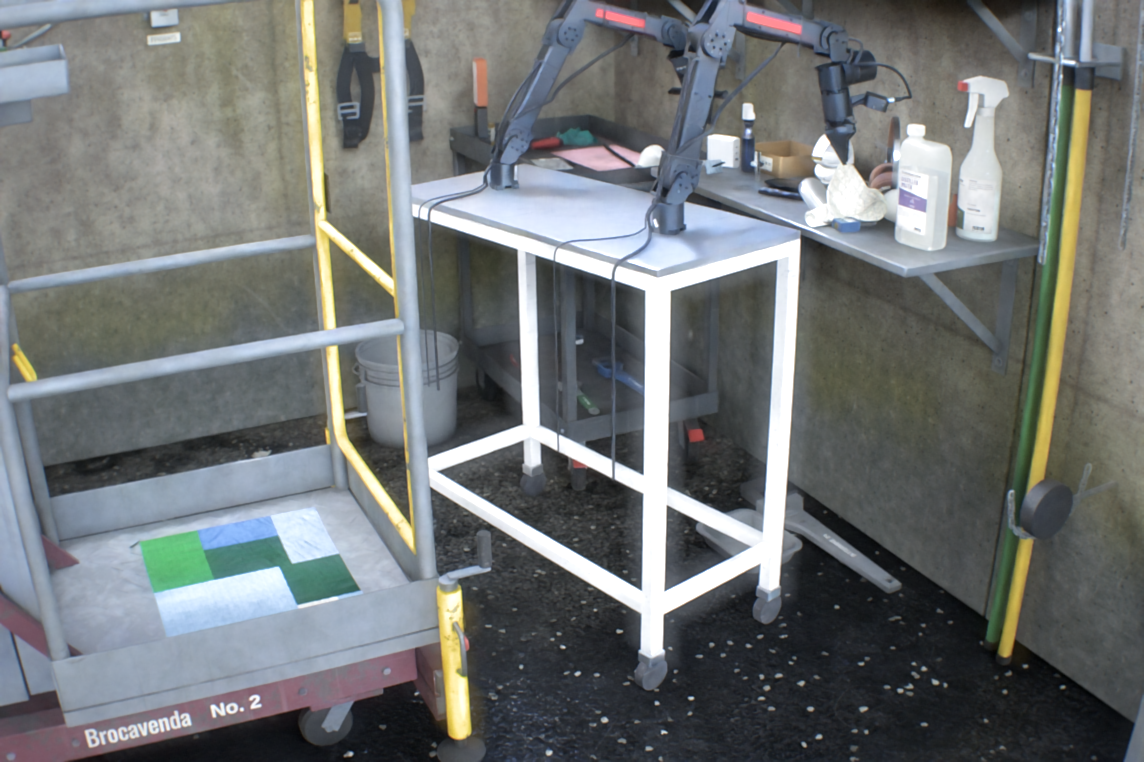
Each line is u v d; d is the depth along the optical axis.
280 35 3.216
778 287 2.279
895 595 2.631
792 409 3.104
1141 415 2.023
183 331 3.374
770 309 3.121
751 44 2.975
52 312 3.185
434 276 3.663
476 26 3.454
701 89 2.141
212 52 3.149
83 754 1.910
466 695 2.051
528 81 2.514
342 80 3.273
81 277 2.171
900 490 2.734
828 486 3.007
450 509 3.076
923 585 2.664
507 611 2.622
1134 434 2.045
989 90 2.094
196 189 3.257
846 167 2.298
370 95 3.336
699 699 2.304
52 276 2.151
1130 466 2.065
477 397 3.769
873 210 2.283
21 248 3.089
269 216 3.376
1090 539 2.185
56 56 1.798
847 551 2.769
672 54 2.658
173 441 3.467
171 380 3.404
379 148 3.453
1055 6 2.042
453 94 3.495
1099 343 2.094
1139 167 1.932
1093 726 2.135
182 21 3.084
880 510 2.818
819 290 2.905
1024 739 2.119
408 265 1.824
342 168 3.424
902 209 2.132
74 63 2.993
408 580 2.216
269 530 2.383
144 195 3.197
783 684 2.339
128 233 3.211
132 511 2.392
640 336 3.839
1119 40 1.914
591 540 2.914
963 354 2.458
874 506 2.838
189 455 3.393
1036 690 2.261
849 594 2.644
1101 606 2.177
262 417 3.567
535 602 2.655
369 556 2.292
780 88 2.898
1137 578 2.080
